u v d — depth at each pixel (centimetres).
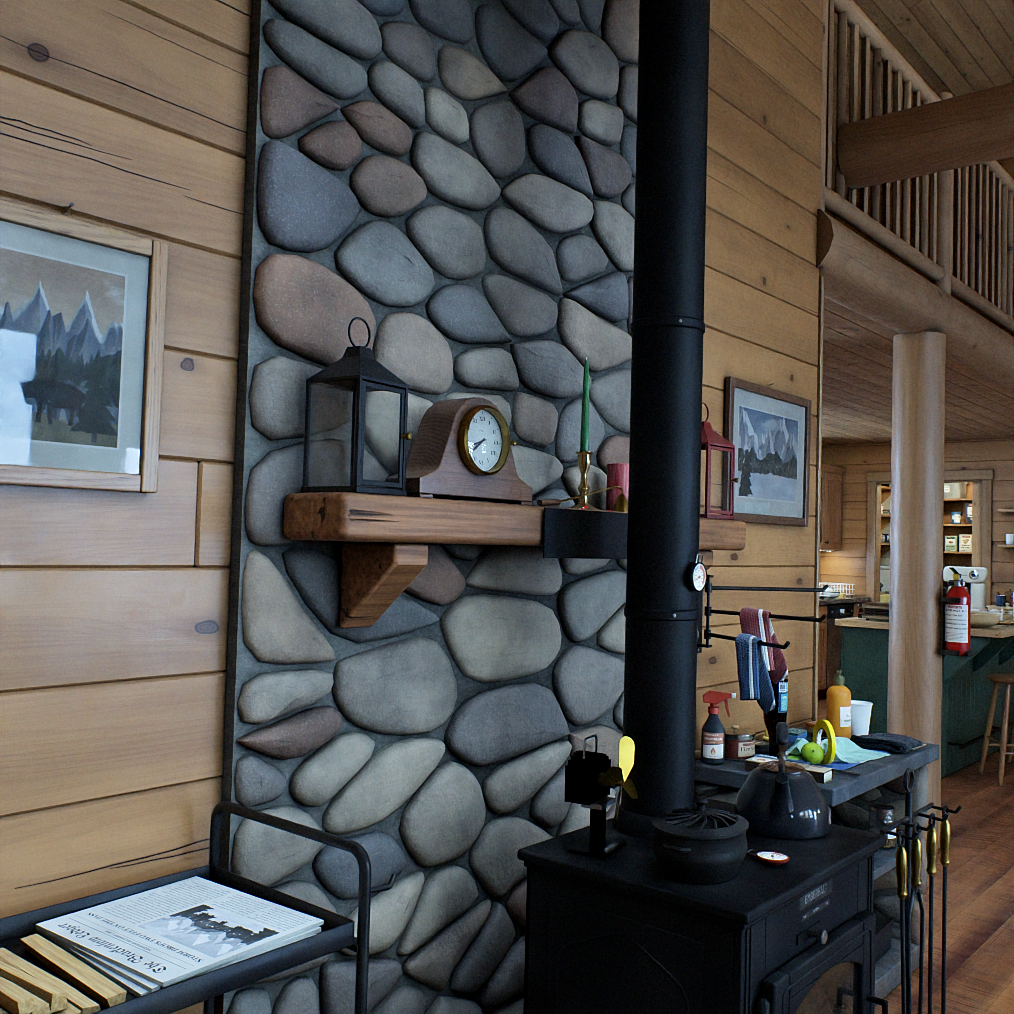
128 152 167.3
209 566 179.1
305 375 188.0
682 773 208.5
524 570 237.6
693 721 211.4
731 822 193.1
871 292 416.5
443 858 215.9
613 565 269.8
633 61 276.0
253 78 184.4
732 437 322.5
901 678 473.4
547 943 194.3
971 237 552.1
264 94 183.2
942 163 391.2
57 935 144.3
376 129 202.1
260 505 180.5
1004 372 580.7
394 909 203.8
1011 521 923.8
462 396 222.4
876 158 401.5
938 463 474.0
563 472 251.8
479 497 203.0
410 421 207.8
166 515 172.4
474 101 228.2
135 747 167.9
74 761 159.9
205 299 178.4
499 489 207.6
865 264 401.1
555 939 192.6
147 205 169.9
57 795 157.8
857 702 357.4
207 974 129.8
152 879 164.3
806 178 372.1
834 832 215.4
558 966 191.7
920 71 819.6
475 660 224.6
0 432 150.4
